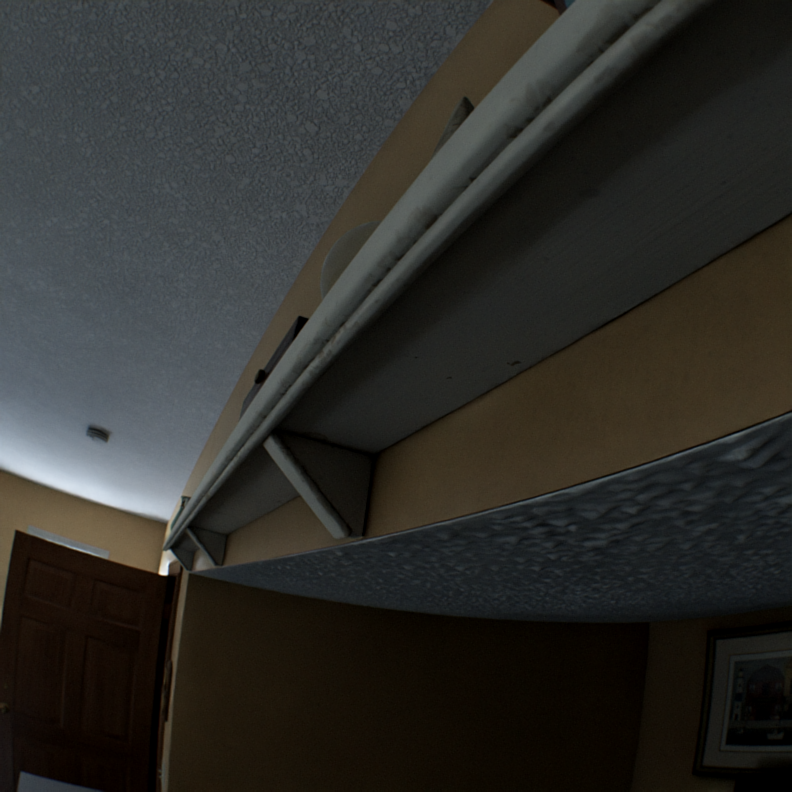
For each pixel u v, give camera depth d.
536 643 2.177
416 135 0.577
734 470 0.172
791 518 0.239
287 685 1.633
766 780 1.309
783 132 0.106
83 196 0.837
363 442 0.381
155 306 1.208
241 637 1.621
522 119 0.123
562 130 0.119
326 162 0.771
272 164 0.779
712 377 0.157
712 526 0.255
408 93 0.637
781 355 0.133
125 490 3.686
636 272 0.180
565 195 0.152
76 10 0.460
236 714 1.509
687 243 0.160
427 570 0.518
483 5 0.493
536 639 2.183
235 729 1.485
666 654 2.381
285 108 0.671
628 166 0.136
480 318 0.222
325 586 0.996
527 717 2.026
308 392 0.311
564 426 0.223
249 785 1.420
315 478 0.377
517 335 0.231
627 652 2.427
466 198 0.150
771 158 0.116
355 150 0.744
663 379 0.178
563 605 0.958
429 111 0.561
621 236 0.164
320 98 0.653
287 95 0.649
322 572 0.686
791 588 0.765
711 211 0.143
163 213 0.893
